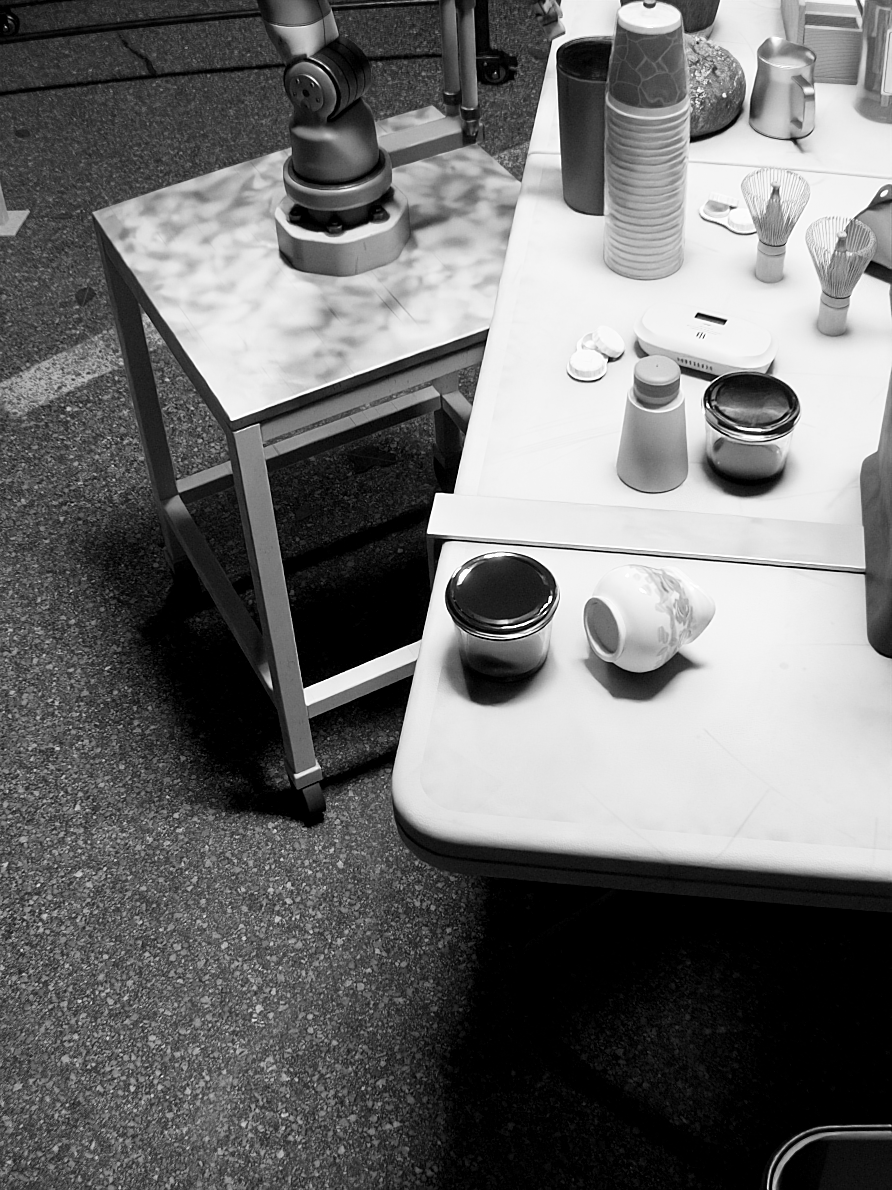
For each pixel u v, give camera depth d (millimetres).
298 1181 1711
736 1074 1765
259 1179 1715
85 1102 1788
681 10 1812
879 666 1183
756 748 1139
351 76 1581
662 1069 1777
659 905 1925
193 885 1985
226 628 2276
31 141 3287
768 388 1304
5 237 3026
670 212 1480
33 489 2507
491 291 1678
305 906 1955
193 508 2450
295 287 1704
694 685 1182
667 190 1459
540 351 1461
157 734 2152
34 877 2005
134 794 2086
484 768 1143
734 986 1842
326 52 1571
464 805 1122
